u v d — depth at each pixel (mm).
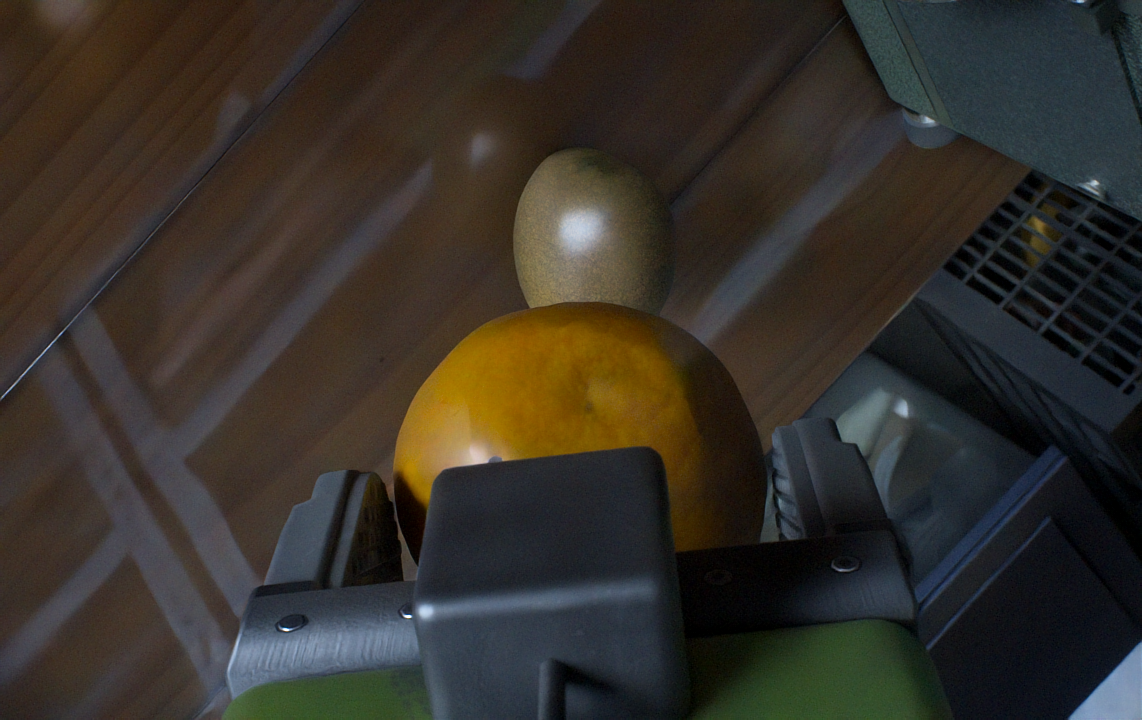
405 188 406
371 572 271
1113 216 1122
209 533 431
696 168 457
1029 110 410
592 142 431
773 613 211
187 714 462
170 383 398
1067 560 1130
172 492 417
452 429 277
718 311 494
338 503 270
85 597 419
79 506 403
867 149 492
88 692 437
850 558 220
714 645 205
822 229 500
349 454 443
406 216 410
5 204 350
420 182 407
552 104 417
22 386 376
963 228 539
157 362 393
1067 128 401
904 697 190
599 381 276
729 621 211
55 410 384
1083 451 1214
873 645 200
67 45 339
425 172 406
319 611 226
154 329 387
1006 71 401
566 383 277
